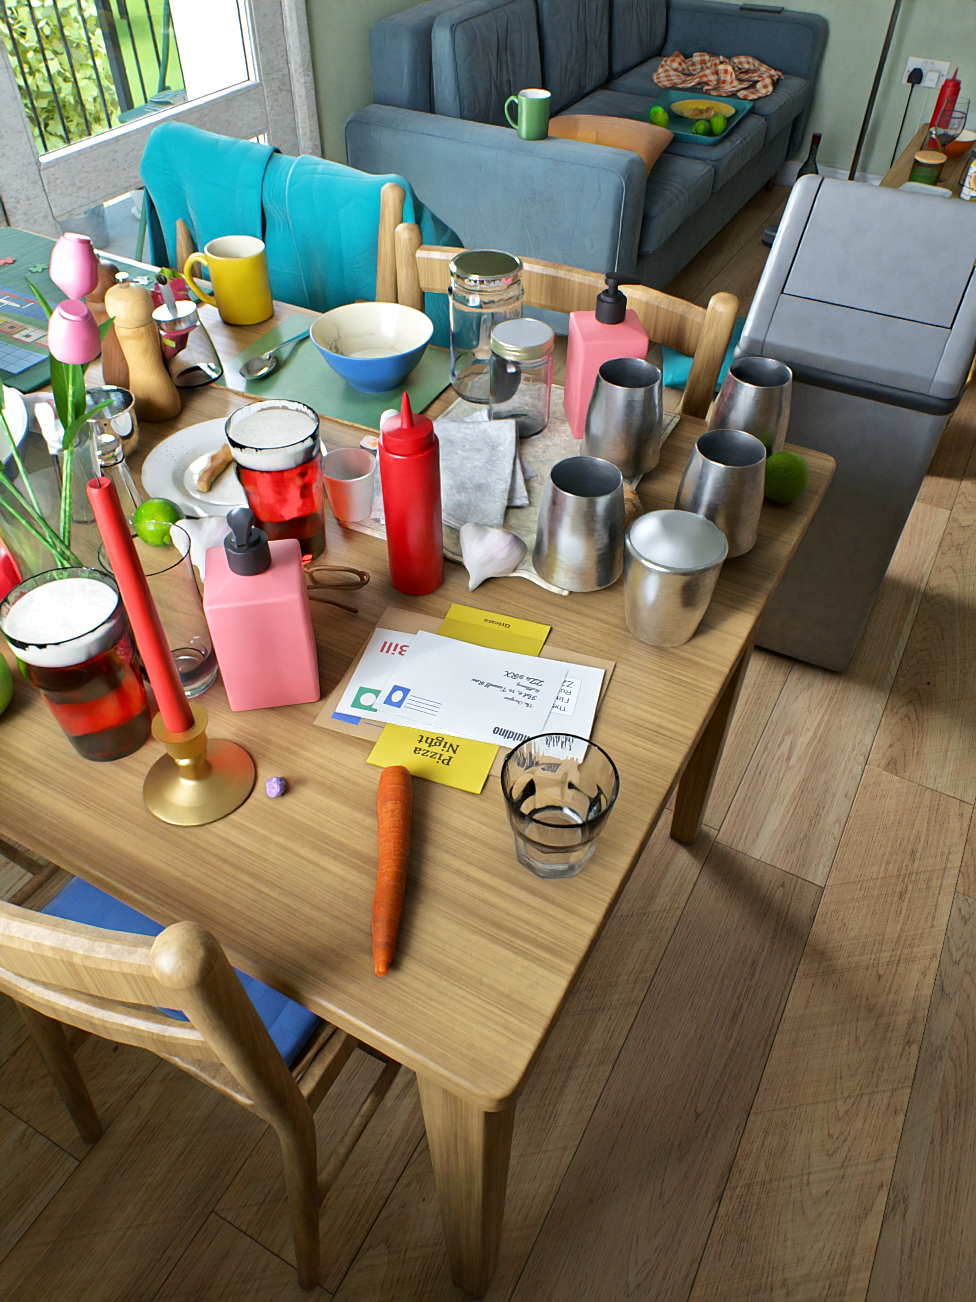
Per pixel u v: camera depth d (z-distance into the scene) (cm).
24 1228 120.5
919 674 192.0
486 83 259.8
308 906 69.5
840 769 174.5
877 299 148.3
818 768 174.6
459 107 257.0
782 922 152.2
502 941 67.7
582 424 112.1
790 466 101.6
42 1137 128.1
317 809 75.6
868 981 145.3
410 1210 122.4
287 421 90.3
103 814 75.0
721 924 151.8
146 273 144.1
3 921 56.6
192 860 72.1
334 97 255.6
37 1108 130.7
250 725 81.7
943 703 186.5
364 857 72.5
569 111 307.2
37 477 107.4
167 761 77.9
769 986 144.5
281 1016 92.4
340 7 245.9
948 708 185.6
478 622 91.0
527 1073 62.1
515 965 66.4
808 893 156.0
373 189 138.7
